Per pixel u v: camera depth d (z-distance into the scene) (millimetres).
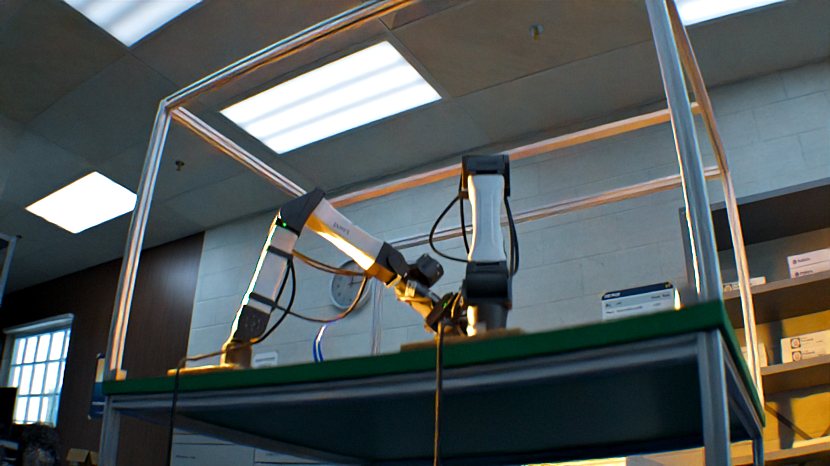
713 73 3219
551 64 3255
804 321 2643
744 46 3006
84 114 3668
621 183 3403
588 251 3359
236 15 2968
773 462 2221
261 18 2991
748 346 1692
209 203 4683
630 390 1113
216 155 4095
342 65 3311
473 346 954
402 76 3385
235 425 1602
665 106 3429
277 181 2060
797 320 2663
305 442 1803
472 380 945
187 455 2969
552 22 2981
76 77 3342
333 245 4290
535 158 3744
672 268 3086
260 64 1553
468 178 1261
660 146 3360
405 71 3348
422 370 990
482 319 1058
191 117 1781
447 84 3435
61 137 3890
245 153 1953
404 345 1030
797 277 2315
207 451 2910
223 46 3166
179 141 3949
